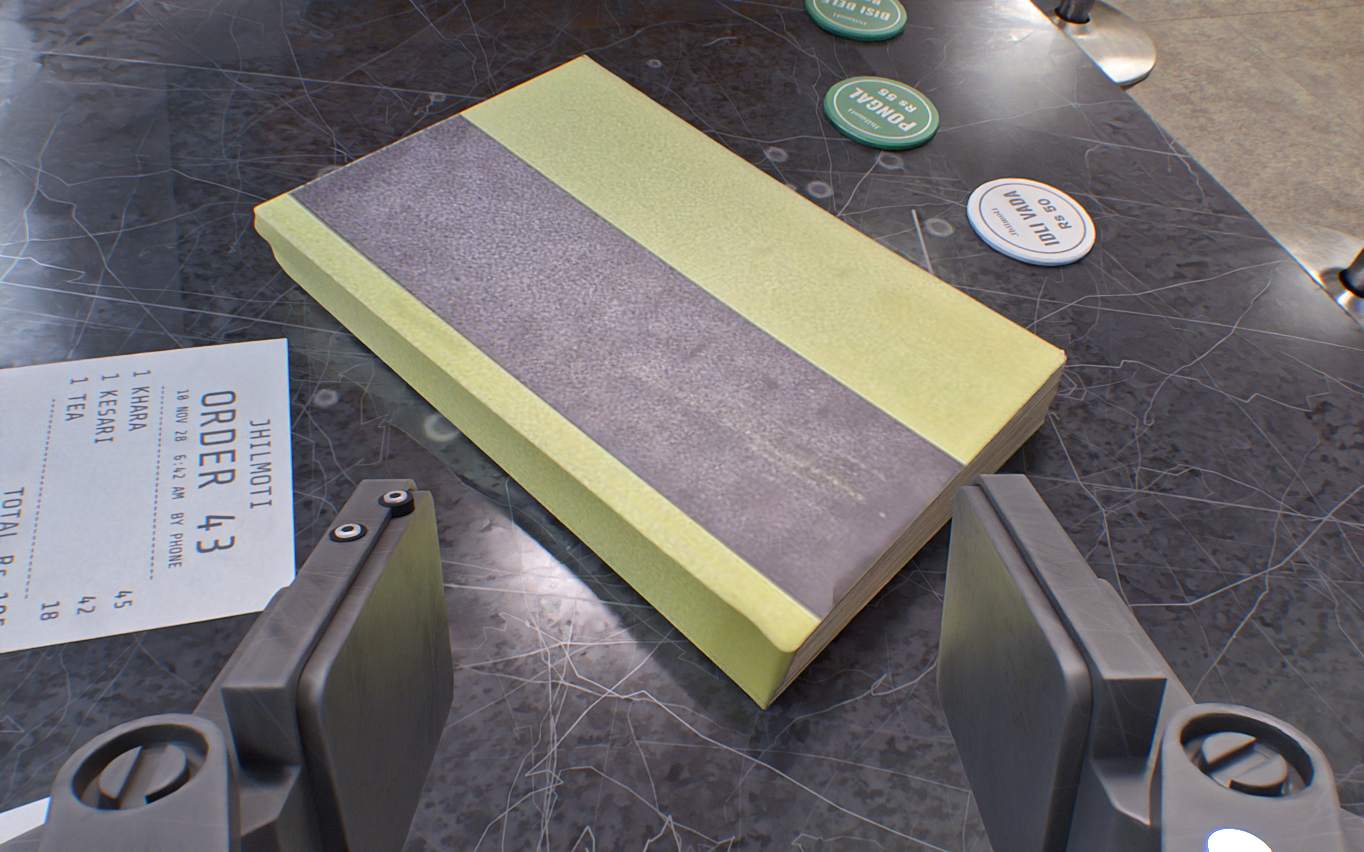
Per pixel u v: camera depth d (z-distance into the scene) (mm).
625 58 331
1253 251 305
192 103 289
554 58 326
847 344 232
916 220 295
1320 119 2437
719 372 222
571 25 340
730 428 212
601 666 194
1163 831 68
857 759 188
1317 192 2227
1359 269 1884
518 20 338
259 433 219
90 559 195
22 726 174
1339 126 2428
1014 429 230
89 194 260
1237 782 73
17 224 250
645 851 173
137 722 79
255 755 82
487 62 320
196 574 196
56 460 208
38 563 193
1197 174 328
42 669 180
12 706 176
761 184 267
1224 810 70
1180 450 249
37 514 200
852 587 189
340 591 92
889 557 201
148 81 293
